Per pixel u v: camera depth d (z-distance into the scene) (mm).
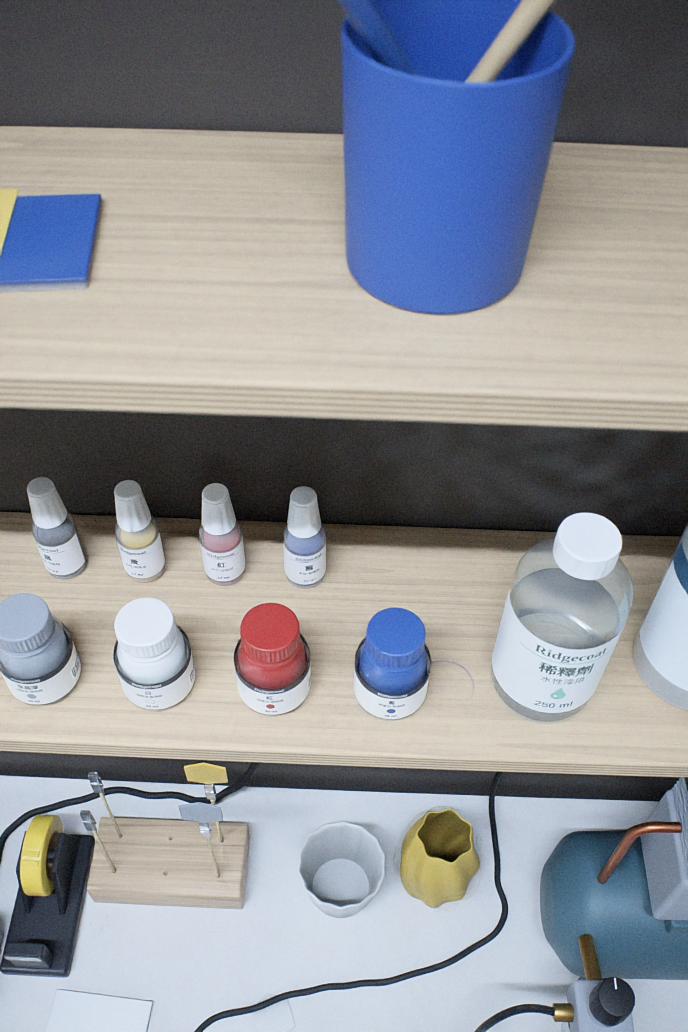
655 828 659
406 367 319
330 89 404
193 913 852
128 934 840
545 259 360
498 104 275
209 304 339
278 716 536
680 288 350
